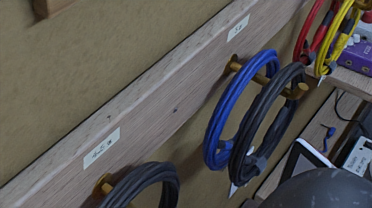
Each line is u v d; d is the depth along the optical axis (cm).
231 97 55.7
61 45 37.0
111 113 44.5
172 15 48.9
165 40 50.1
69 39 37.5
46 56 36.2
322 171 38.8
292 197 38.0
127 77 47.3
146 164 47.4
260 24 63.4
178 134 65.1
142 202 65.7
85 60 40.4
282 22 70.8
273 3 63.8
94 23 39.1
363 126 137.7
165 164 48.3
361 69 96.7
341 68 99.3
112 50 43.0
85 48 39.6
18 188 38.3
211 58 55.1
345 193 36.0
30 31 33.6
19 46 33.4
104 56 42.4
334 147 137.7
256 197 127.2
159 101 49.2
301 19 88.6
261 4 60.3
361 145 129.1
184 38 53.5
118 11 41.0
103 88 44.6
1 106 34.7
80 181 43.4
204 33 53.7
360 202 35.2
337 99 151.4
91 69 41.7
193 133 69.6
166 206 55.2
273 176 130.7
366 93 93.8
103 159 45.0
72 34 37.5
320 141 139.7
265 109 53.6
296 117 128.3
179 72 49.9
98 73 42.8
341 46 77.8
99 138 42.7
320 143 139.1
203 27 54.6
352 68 98.1
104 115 44.3
